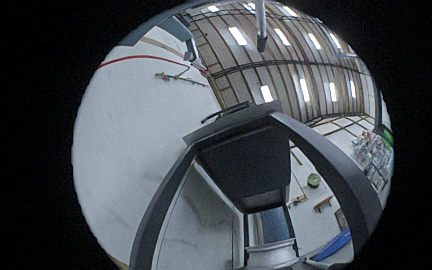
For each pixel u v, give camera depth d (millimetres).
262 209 959
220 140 500
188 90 840
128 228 123
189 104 805
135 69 207
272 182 588
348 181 65
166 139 462
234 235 775
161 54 399
